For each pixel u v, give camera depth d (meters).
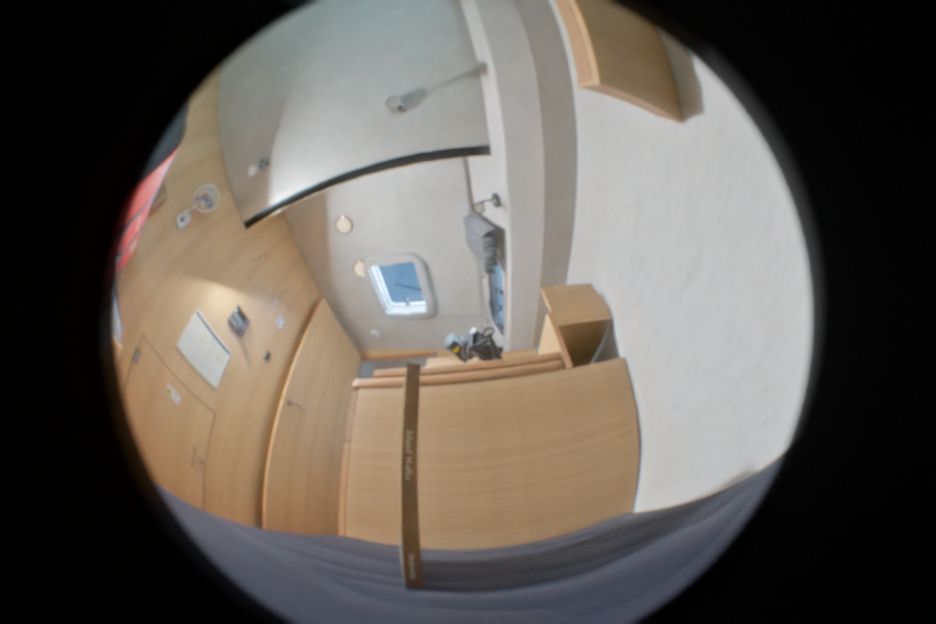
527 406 0.443
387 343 2.166
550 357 0.515
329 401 1.496
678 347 0.272
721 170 0.097
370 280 1.607
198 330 0.528
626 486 0.279
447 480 0.355
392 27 0.294
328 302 1.800
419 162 0.805
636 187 0.354
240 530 0.053
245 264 0.878
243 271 0.866
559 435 0.389
